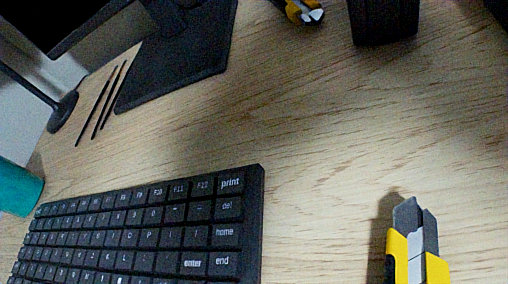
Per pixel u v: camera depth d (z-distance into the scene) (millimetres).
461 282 128
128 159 336
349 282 156
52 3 343
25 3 342
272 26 326
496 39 181
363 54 238
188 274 189
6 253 393
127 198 265
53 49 416
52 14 358
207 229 200
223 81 317
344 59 246
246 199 205
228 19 365
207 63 332
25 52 590
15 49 570
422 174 165
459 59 189
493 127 155
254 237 187
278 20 327
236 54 332
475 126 161
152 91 368
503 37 179
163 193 242
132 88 407
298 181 208
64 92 685
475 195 144
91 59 616
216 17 386
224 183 215
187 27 418
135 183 304
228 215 198
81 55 605
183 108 330
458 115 171
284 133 237
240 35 351
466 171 152
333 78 241
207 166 261
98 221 271
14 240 399
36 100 605
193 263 192
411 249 134
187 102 332
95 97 508
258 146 244
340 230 174
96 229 276
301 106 243
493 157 148
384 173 178
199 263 189
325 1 303
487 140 154
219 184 217
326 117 224
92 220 277
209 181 223
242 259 182
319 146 214
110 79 505
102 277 228
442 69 193
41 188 429
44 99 525
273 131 244
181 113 326
